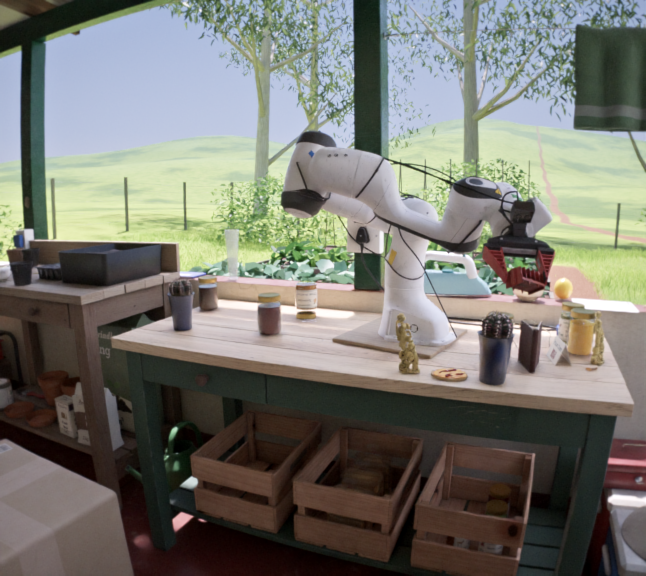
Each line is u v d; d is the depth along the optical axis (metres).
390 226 1.360
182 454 1.936
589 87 1.425
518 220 0.969
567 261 9.161
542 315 1.578
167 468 1.901
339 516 1.452
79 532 1.005
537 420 1.067
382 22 1.637
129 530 1.717
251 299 1.987
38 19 2.245
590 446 1.024
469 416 1.127
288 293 1.920
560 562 1.090
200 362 1.354
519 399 1.044
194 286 2.084
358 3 1.628
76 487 1.111
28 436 2.390
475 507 1.606
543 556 1.336
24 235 2.403
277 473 1.491
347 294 1.829
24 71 2.315
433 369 1.180
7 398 2.190
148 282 1.915
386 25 1.683
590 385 1.062
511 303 1.612
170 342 1.435
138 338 1.471
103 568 1.065
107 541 1.081
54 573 0.936
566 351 1.203
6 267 1.972
